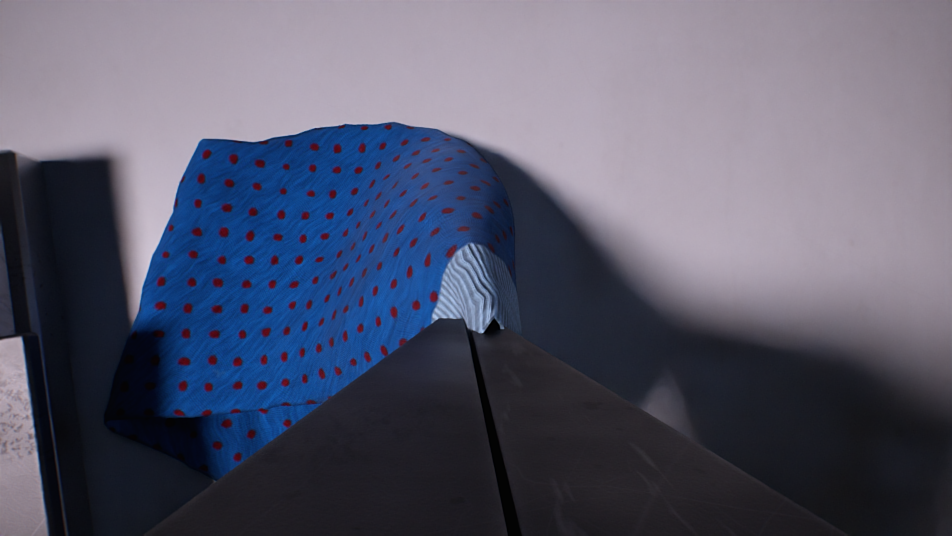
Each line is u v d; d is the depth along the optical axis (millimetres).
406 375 77
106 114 205
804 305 225
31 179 193
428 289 136
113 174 204
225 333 195
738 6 230
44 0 206
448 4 219
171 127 207
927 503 225
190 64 209
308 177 207
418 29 218
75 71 205
